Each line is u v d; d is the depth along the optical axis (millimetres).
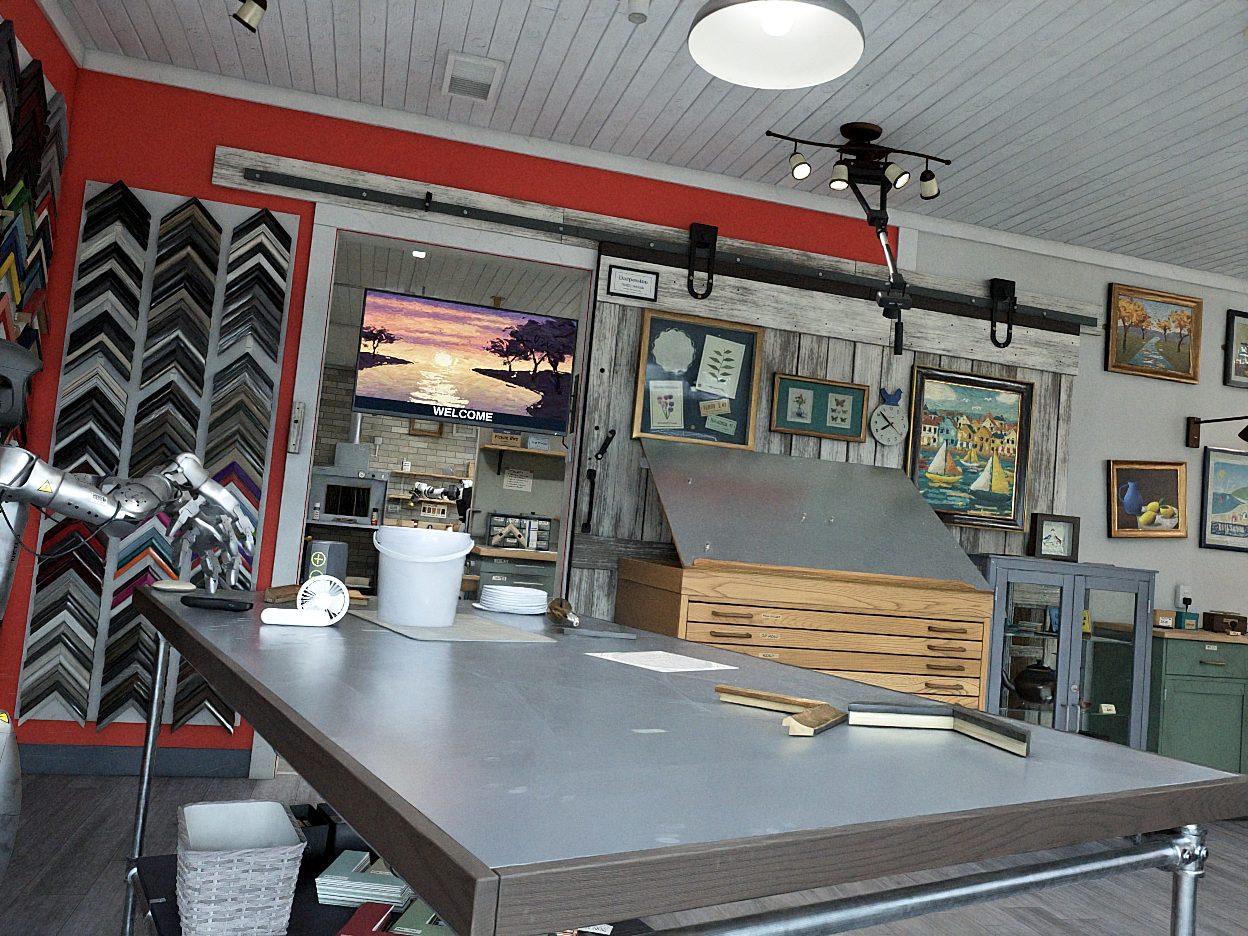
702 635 3261
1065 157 3876
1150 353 5001
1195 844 1153
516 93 3750
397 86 3788
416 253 5945
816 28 1749
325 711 1066
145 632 3652
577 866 651
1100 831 985
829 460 4170
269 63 3685
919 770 1043
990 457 4655
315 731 968
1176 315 5056
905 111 3600
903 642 3465
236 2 3253
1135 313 4986
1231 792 1131
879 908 862
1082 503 4867
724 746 1075
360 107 3971
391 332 3785
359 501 11273
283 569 3813
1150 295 5005
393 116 4005
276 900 1831
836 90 3486
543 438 7038
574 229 4165
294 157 3909
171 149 3785
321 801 3550
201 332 3756
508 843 685
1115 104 3402
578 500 4096
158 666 2207
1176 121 3486
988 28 2993
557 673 1495
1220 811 1117
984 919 2976
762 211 4459
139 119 3759
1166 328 5035
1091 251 4926
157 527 3684
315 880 2003
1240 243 4662
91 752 3614
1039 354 4749
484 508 7071
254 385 3797
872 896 870
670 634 3314
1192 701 4454
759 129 3877
